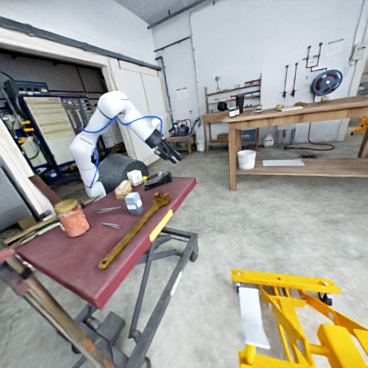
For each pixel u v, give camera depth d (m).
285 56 2.787
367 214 1.245
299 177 1.956
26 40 1.650
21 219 1.784
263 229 1.274
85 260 0.464
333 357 0.330
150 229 0.546
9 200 1.690
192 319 0.800
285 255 1.038
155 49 3.648
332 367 0.335
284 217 1.360
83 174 0.849
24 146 2.746
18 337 0.849
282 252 1.061
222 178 2.286
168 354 0.697
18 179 1.651
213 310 0.821
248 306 0.268
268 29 2.731
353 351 0.324
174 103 4.015
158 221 0.582
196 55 3.354
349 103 1.149
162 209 0.650
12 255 0.275
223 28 2.977
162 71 3.796
